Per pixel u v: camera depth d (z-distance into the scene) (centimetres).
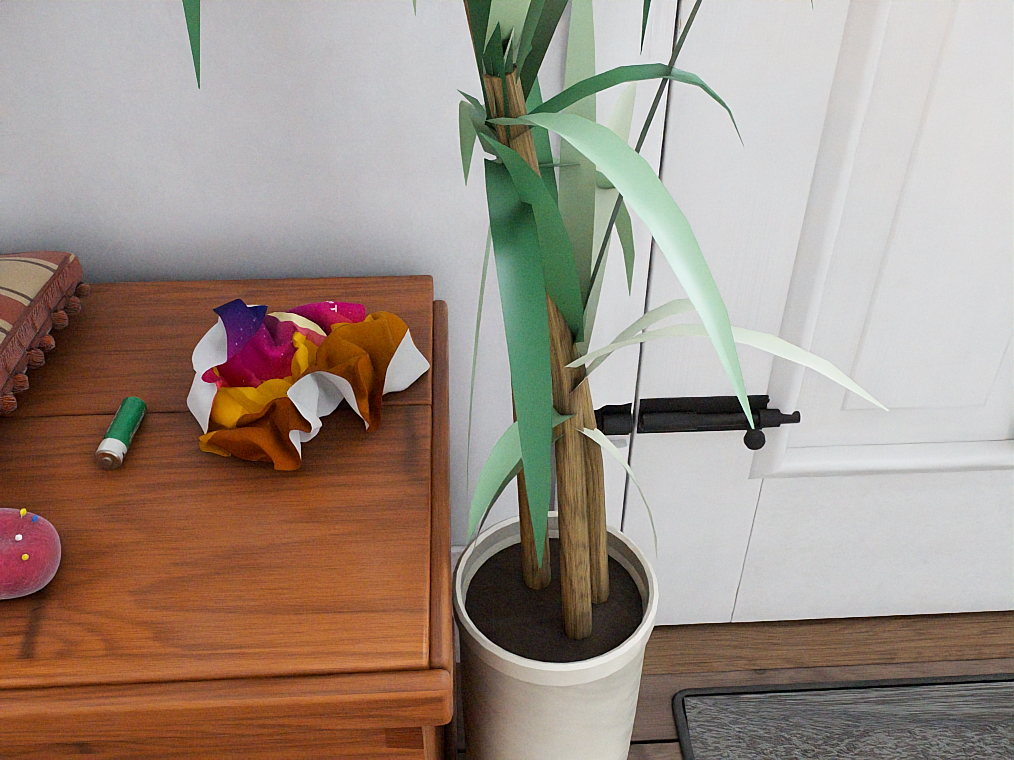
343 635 43.2
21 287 59.2
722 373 79.3
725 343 25.2
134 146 64.4
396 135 65.0
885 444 87.0
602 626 64.3
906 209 71.5
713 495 87.9
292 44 60.9
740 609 98.0
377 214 68.5
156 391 57.6
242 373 55.6
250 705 41.1
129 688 41.2
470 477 84.4
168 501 50.0
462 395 78.8
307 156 65.5
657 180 28.6
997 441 87.3
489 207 38.1
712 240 71.6
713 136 66.6
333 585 45.5
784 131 66.7
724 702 92.7
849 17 62.1
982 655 97.9
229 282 67.9
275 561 46.7
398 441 54.1
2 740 41.5
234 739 45.8
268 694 41.1
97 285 67.5
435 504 50.4
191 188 66.4
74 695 40.9
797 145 67.4
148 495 50.4
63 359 60.2
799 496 88.6
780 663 97.0
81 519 49.0
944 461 85.6
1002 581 97.8
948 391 82.5
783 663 97.0
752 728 90.5
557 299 46.1
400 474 51.8
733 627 99.5
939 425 85.7
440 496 50.9
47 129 63.3
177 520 48.9
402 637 43.1
